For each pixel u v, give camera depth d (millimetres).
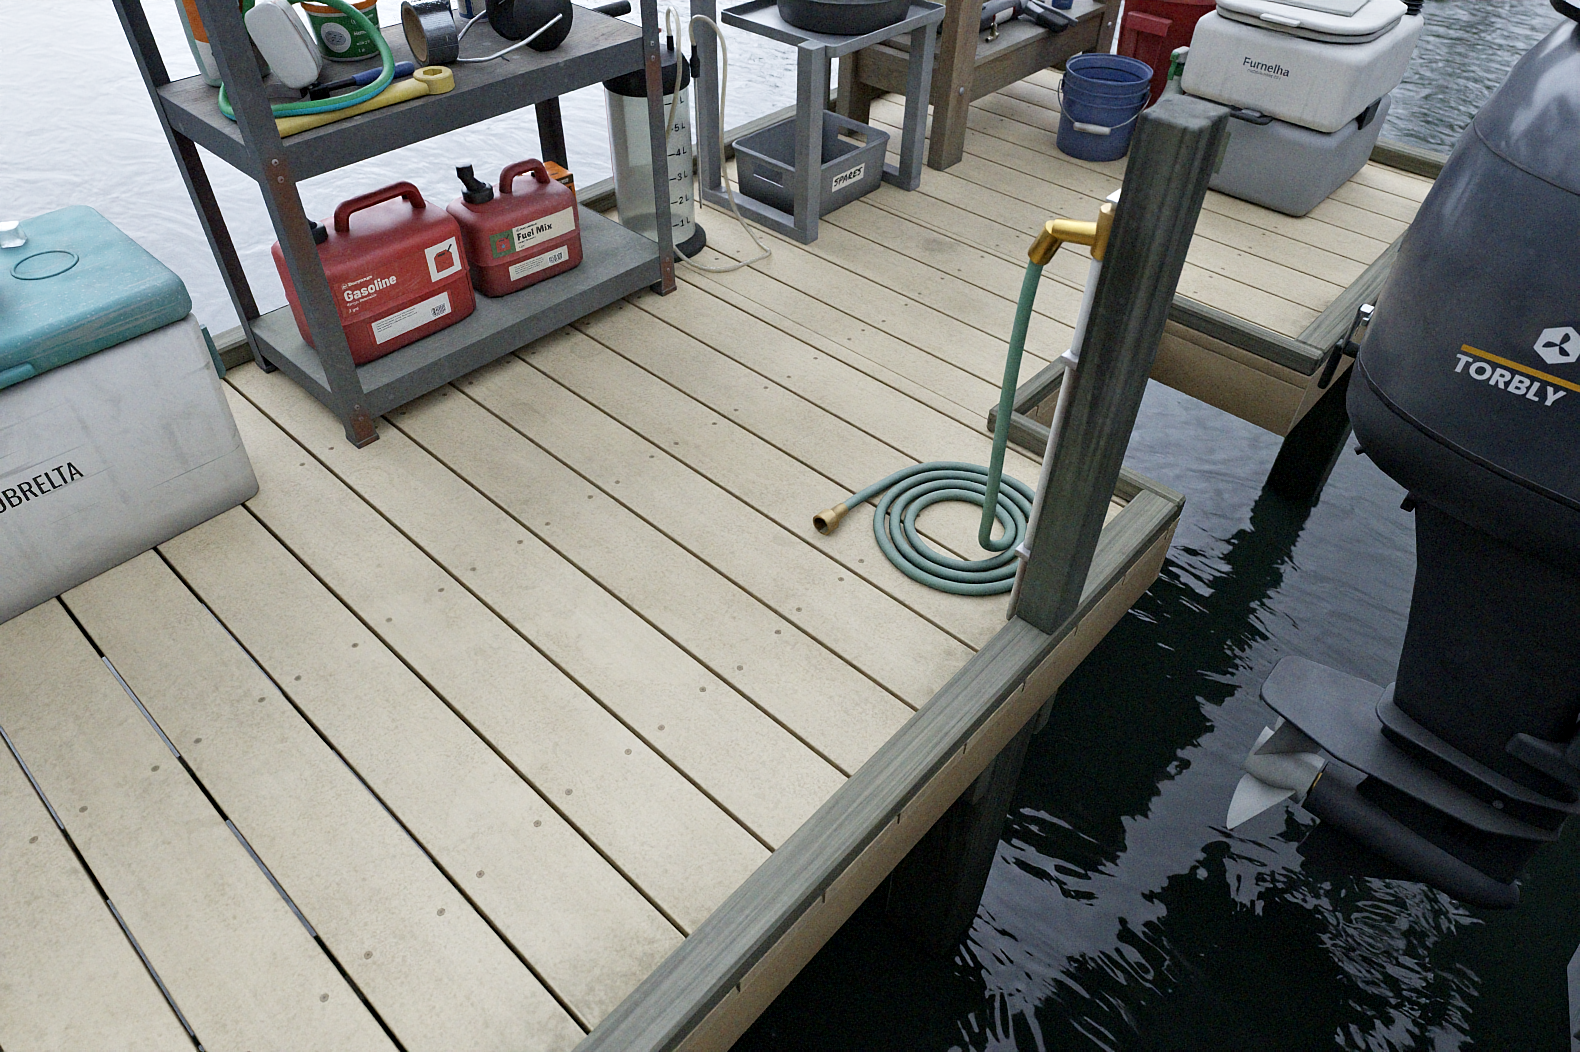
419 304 1706
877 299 2051
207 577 1455
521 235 1810
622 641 1381
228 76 1274
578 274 1926
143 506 1451
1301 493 3054
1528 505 1238
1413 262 1281
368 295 1628
